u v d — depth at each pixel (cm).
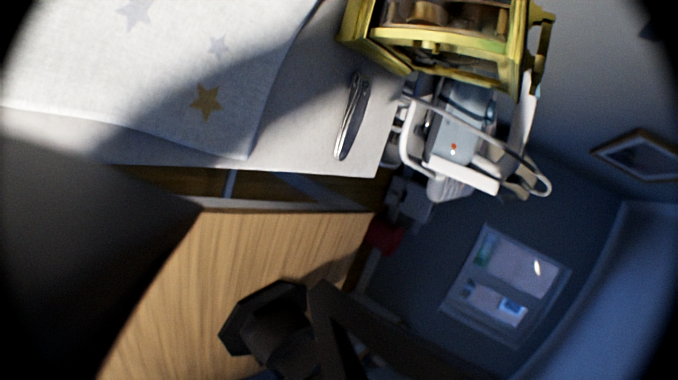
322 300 8.5
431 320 220.5
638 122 31.4
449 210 215.4
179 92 9.6
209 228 25.0
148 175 73.4
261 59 12.2
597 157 72.6
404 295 242.6
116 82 6.6
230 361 36.4
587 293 114.9
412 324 234.1
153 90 8.4
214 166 13.4
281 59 13.2
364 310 6.9
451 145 29.1
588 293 113.7
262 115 14.5
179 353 25.8
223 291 29.8
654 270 48.9
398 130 93.7
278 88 14.5
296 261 40.2
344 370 6.0
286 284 39.1
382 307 253.1
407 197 216.8
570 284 130.5
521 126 25.6
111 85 6.5
